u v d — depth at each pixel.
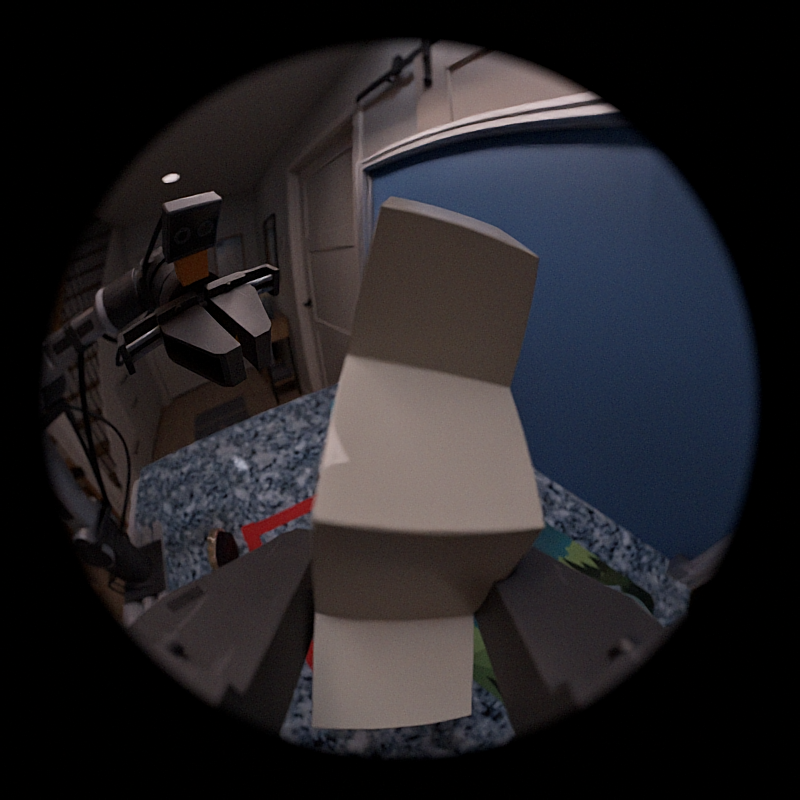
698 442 0.197
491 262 0.066
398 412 0.063
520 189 0.313
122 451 1.049
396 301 0.068
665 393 0.246
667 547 0.246
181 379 2.609
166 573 0.269
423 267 0.066
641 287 0.230
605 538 0.347
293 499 0.488
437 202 0.465
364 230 0.653
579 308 0.340
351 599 0.053
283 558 0.065
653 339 0.243
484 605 0.058
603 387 0.349
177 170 0.824
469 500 0.051
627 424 0.323
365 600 0.053
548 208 0.295
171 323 0.115
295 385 2.722
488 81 0.221
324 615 0.055
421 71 0.277
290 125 0.874
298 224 1.453
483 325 0.072
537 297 0.398
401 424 0.061
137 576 0.204
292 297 1.861
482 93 0.253
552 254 0.336
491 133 0.264
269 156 1.287
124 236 1.199
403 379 0.070
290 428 0.685
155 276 0.140
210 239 0.123
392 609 0.056
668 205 0.131
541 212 0.310
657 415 0.266
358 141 0.640
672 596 0.176
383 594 0.052
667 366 0.232
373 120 0.546
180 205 0.082
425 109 0.365
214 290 0.141
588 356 0.357
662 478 0.266
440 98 0.316
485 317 0.072
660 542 0.263
